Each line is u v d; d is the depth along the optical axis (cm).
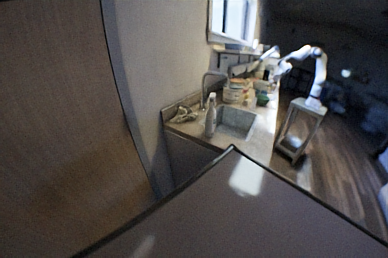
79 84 33.3
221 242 18.7
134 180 70.9
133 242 18.1
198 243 18.7
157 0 43.5
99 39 32.9
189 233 20.2
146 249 17.5
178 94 82.1
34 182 26.6
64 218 37.3
